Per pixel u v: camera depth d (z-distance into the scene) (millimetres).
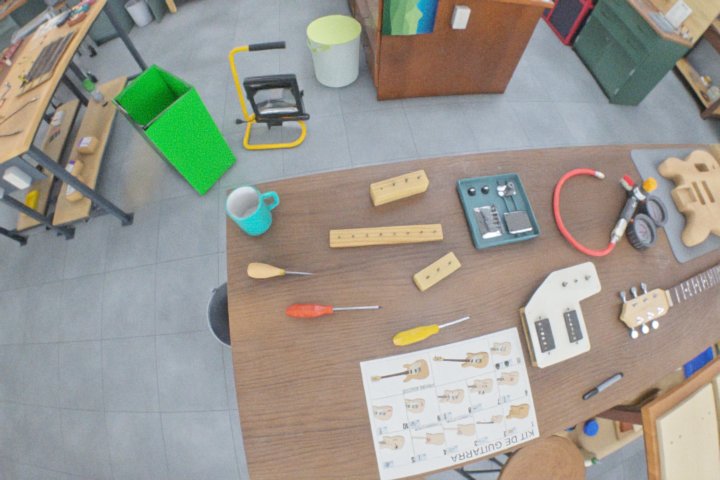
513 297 633
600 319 613
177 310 1433
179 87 1314
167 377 1313
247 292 630
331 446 528
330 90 1944
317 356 589
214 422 1253
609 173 758
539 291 605
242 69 2034
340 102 1905
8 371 1220
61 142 1612
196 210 1629
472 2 1290
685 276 649
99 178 1548
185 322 1414
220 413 1270
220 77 2009
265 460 513
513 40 1535
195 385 1309
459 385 570
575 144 1846
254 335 600
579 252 671
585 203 719
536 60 2152
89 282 1463
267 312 617
